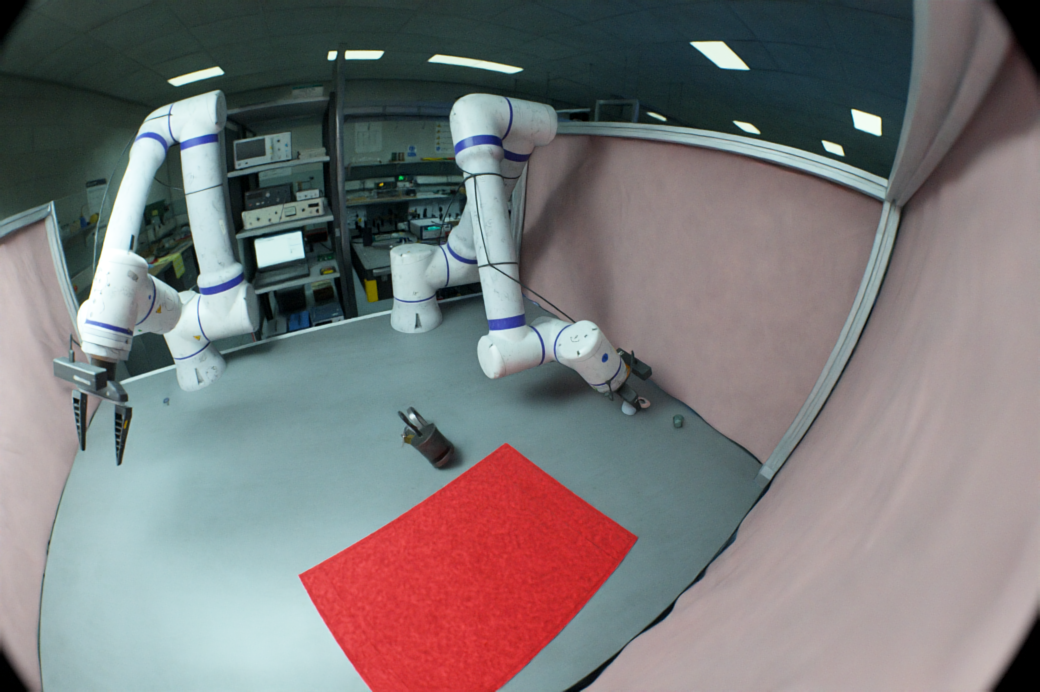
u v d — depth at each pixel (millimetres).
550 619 428
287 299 2259
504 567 510
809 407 563
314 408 808
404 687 307
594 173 1005
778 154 494
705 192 713
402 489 638
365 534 536
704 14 1255
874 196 350
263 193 1313
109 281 256
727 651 115
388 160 4547
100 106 874
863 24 484
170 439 600
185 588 320
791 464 474
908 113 91
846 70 1003
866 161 2519
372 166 4464
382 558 497
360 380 931
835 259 481
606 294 1114
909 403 94
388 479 655
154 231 2042
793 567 136
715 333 802
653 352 998
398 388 917
